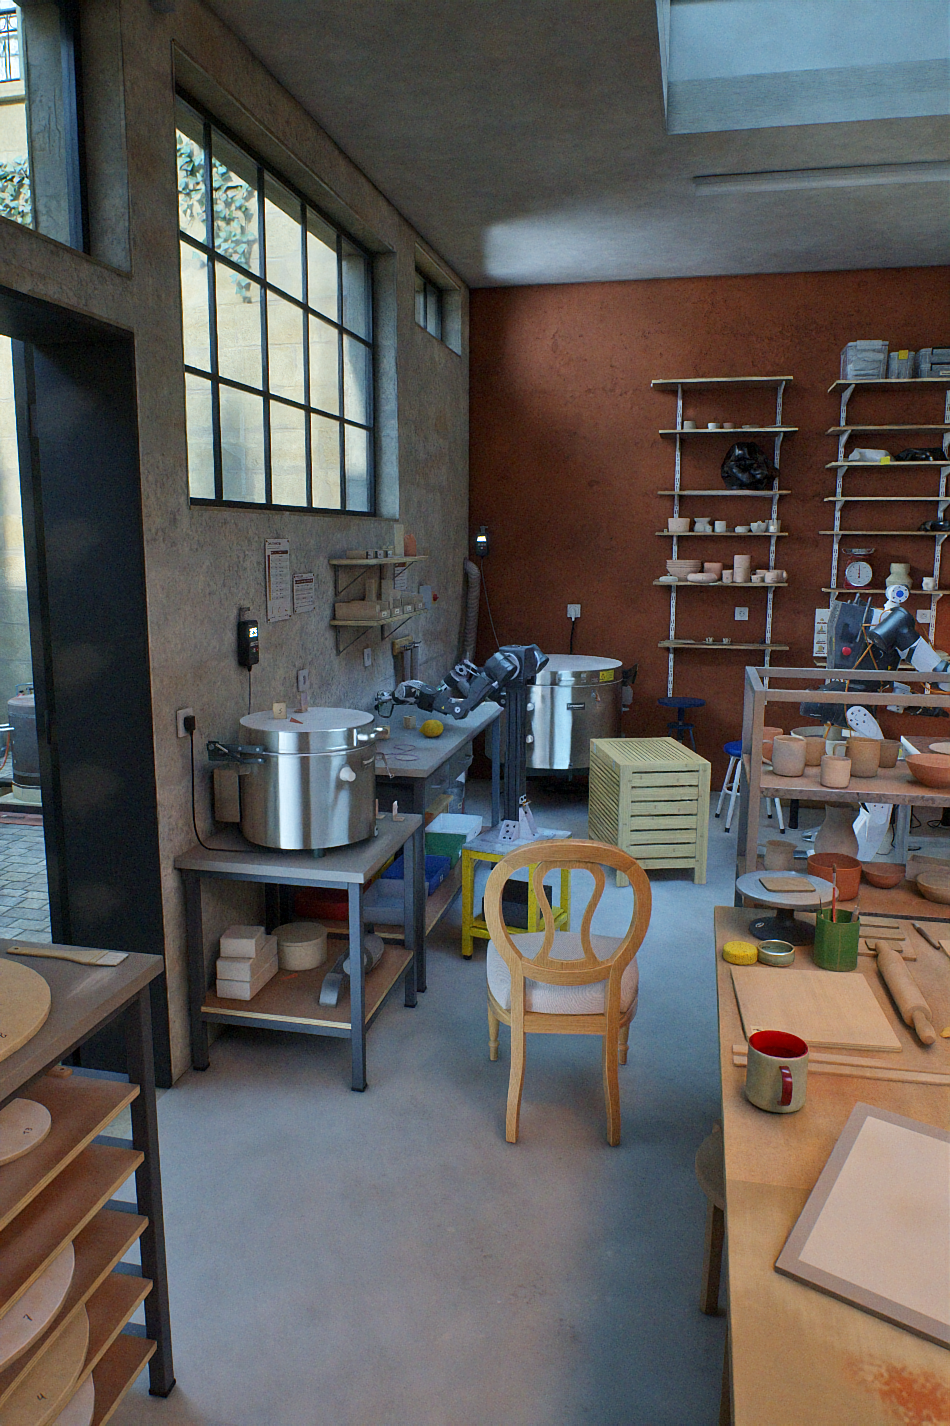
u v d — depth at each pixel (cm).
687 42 391.4
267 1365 201.2
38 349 274.2
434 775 381.3
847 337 604.3
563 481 655.4
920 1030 172.9
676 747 513.4
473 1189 257.3
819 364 609.8
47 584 293.5
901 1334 109.9
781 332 612.0
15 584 759.2
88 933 301.3
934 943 216.0
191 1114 290.6
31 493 285.0
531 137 402.5
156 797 291.2
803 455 620.8
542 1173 263.9
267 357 381.8
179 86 309.0
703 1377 198.3
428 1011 355.3
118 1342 190.3
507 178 449.2
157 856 292.3
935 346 593.8
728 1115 153.1
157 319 281.4
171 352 289.3
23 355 278.7
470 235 534.8
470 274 614.6
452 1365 201.5
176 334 291.7
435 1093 302.4
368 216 450.7
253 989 316.9
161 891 295.8
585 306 635.2
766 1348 108.2
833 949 203.6
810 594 632.7
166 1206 250.0
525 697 391.9
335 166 408.9
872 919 228.2
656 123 388.1
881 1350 107.7
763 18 384.0
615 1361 202.4
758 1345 108.6
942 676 267.2
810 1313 113.1
